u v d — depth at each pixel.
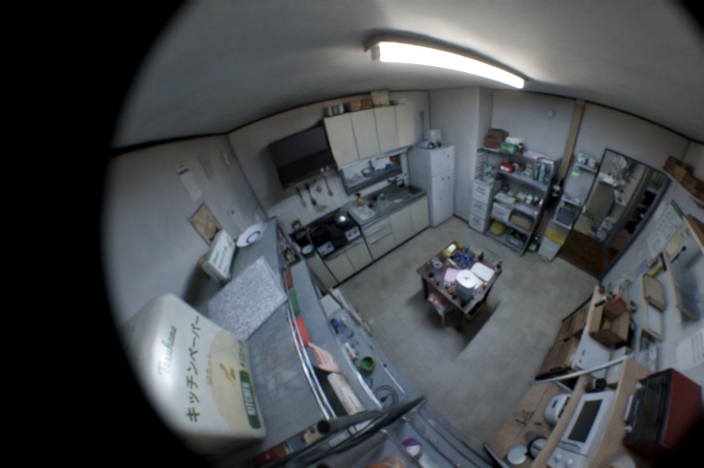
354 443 0.460
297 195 1.828
